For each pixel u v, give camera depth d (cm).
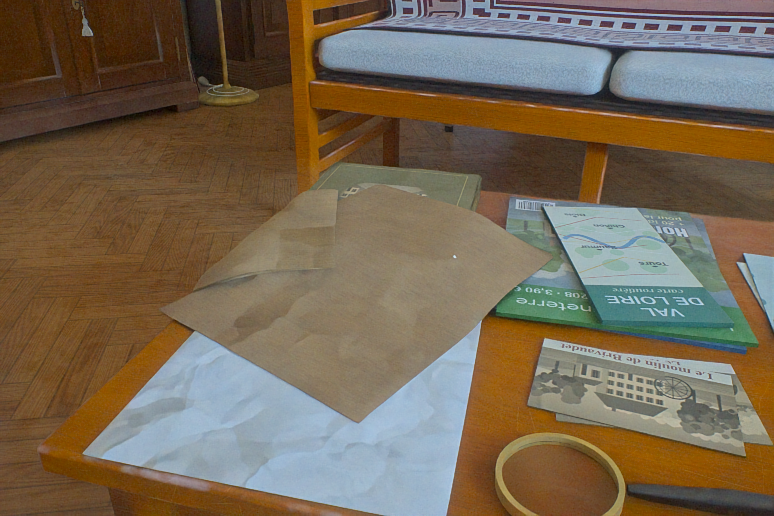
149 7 222.7
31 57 195.9
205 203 161.8
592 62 109.7
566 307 55.7
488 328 54.0
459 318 54.0
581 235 68.1
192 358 49.2
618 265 62.0
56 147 201.2
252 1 265.4
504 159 197.7
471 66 116.8
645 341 52.6
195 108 247.4
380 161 194.0
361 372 47.8
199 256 135.3
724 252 67.9
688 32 128.6
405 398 45.5
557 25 136.7
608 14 133.3
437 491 37.8
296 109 134.4
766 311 56.6
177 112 242.0
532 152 204.6
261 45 275.8
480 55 115.8
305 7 125.0
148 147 202.8
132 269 129.6
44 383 96.7
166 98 235.8
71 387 95.9
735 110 104.7
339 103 130.6
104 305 117.0
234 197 165.7
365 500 37.2
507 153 203.3
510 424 43.4
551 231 70.1
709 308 55.0
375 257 58.9
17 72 194.3
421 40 122.1
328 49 126.5
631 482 38.9
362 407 44.3
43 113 202.4
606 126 112.0
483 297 55.8
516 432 42.7
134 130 219.7
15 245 138.6
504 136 220.6
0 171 180.5
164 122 229.5
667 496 36.5
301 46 127.9
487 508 37.0
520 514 35.8
